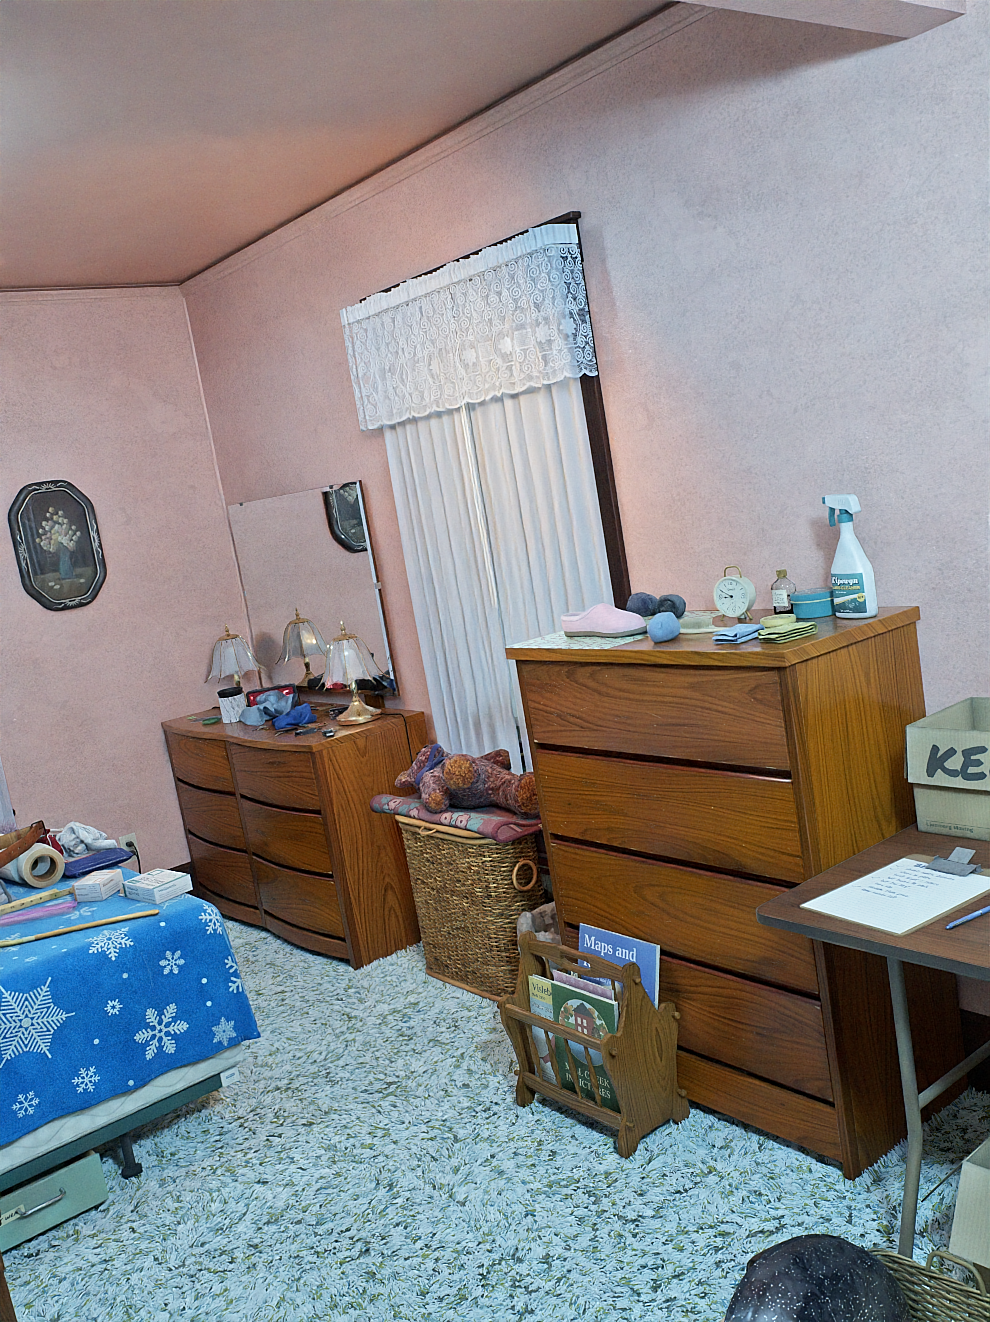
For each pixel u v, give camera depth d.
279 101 3.041
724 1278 2.330
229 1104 3.339
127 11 2.377
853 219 2.576
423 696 4.305
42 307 4.718
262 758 4.255
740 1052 2.721
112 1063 2.886
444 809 3.703
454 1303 2.372
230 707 4.698
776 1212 2.490
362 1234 2.649
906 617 2.601
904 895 2.112
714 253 2.881
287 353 4.516
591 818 2.953
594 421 3.292
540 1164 2.804
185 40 2.565
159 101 2.900
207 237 4.345
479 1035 3.524
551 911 3.524
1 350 4.626
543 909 3.524
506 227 3.428
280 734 4.285
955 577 2.575
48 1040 2.791
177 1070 3.026
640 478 3.235
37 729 4.734
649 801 2.774
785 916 2.117
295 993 4.025
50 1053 2.795
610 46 2.955
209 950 3.042
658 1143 2.820
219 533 5.193
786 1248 1.957
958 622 2.593
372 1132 3.083
